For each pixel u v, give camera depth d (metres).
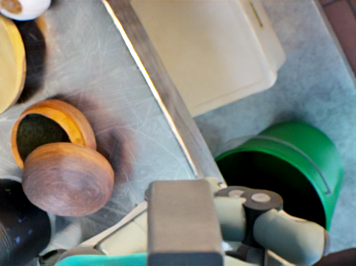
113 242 0.171
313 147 1.059
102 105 0.599
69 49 0.591
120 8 0.557
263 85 1.032
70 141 0.608
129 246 0.173
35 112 0.606
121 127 0.598
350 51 1.214
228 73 1.064
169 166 0.587
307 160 1.006
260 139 1.064
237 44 1.028
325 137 1.125
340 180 1.108
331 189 1.027
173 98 0.577
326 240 0.170
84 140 0.605
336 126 1.117
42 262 0.688
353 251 1.420
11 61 0.599
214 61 1.069
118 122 0.598
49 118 0.611
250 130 1.231
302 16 1.058
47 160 0.589
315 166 0.969
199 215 0.124
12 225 0.664
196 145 0.583
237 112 1.230
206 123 1.285
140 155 0.601
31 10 0.559
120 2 0.560
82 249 0.169
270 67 1.010
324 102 1.110
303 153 0.977
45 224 0.700
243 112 1.222
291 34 1.087
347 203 1.173
